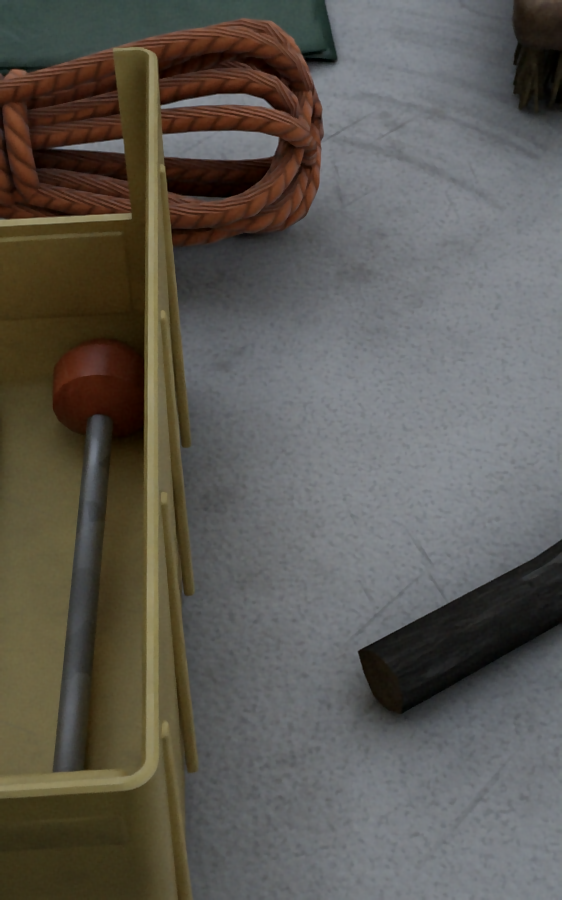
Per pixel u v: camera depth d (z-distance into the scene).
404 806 0.414
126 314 0.501
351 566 0.470
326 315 0.547
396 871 0.401
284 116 0.517
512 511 0.483
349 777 0.420
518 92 0.634
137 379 0.484
